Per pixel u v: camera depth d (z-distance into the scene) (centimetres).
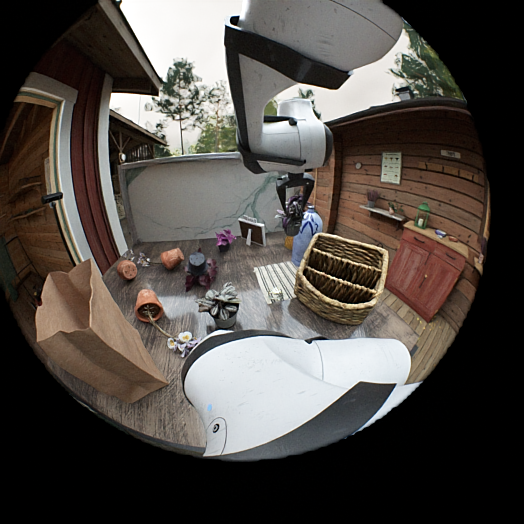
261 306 49.7
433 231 60.7
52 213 69.0
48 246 72.6
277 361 5.7
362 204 180.2
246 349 8.1
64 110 29.6
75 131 46.6
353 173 192.0
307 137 18.9
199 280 64.7
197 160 95.3
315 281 48.0
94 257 67.3
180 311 46.2
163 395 13.6
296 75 5.8
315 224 63.4
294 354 7.3
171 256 69.2
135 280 59.8
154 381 15.3
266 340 9.6
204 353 8.2
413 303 60.7
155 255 85.7
